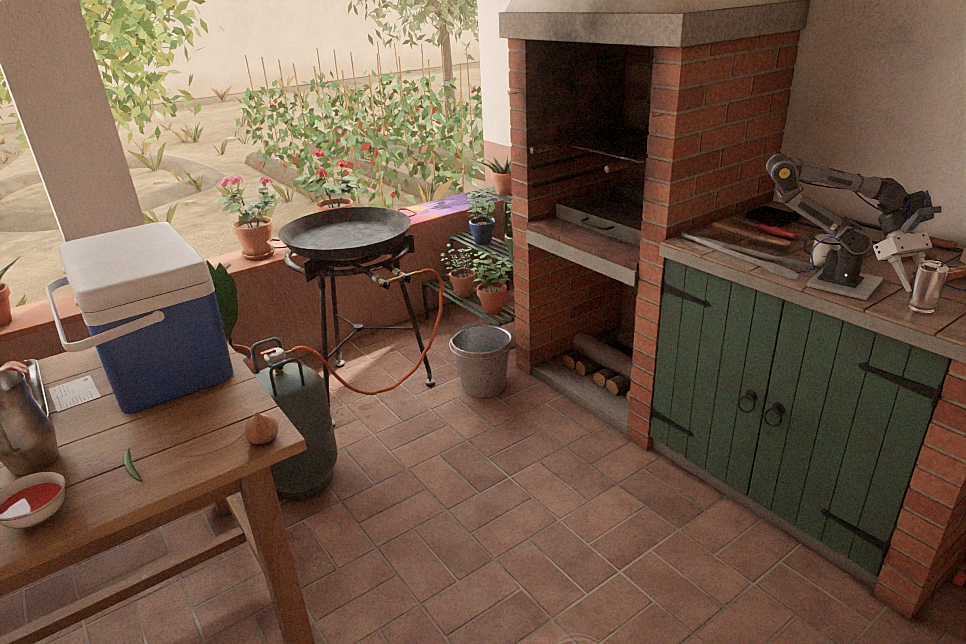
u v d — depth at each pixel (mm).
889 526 1849
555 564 2131
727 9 1944
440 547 2216
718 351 2158
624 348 3110
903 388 1696
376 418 2896
